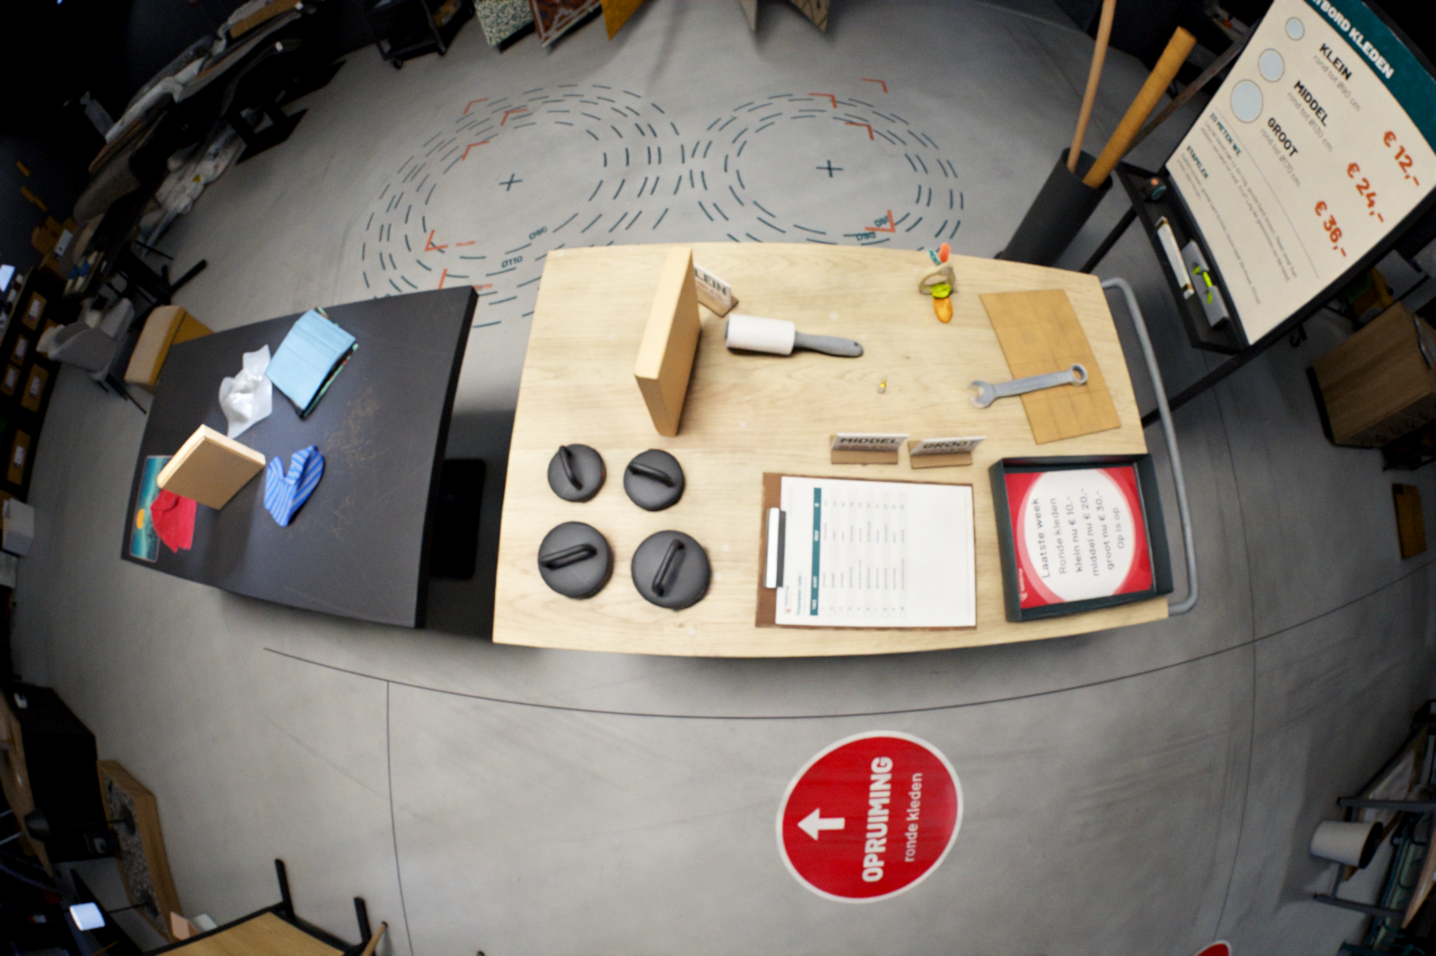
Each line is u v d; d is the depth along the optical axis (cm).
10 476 142.0
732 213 198.1
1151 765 131.4
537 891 125.6
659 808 135.7
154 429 92.6
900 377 83.1
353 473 87.6
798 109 220.2
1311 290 56.7
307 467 84.8
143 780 118.1
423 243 199.4
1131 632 147.0
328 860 122.2
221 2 167.3
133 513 84.9
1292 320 64.2
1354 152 34.4
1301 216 54.6
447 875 125.3
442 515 154.6
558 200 203.0
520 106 227.8
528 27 260.3
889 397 82.0
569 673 148.0
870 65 235.2
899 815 133.5
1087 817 128.1
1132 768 131.9
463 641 150.4
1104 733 137.0
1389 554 144.5
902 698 144.7
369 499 86.1
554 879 127.3
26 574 143.9
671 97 224.4
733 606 72.8
